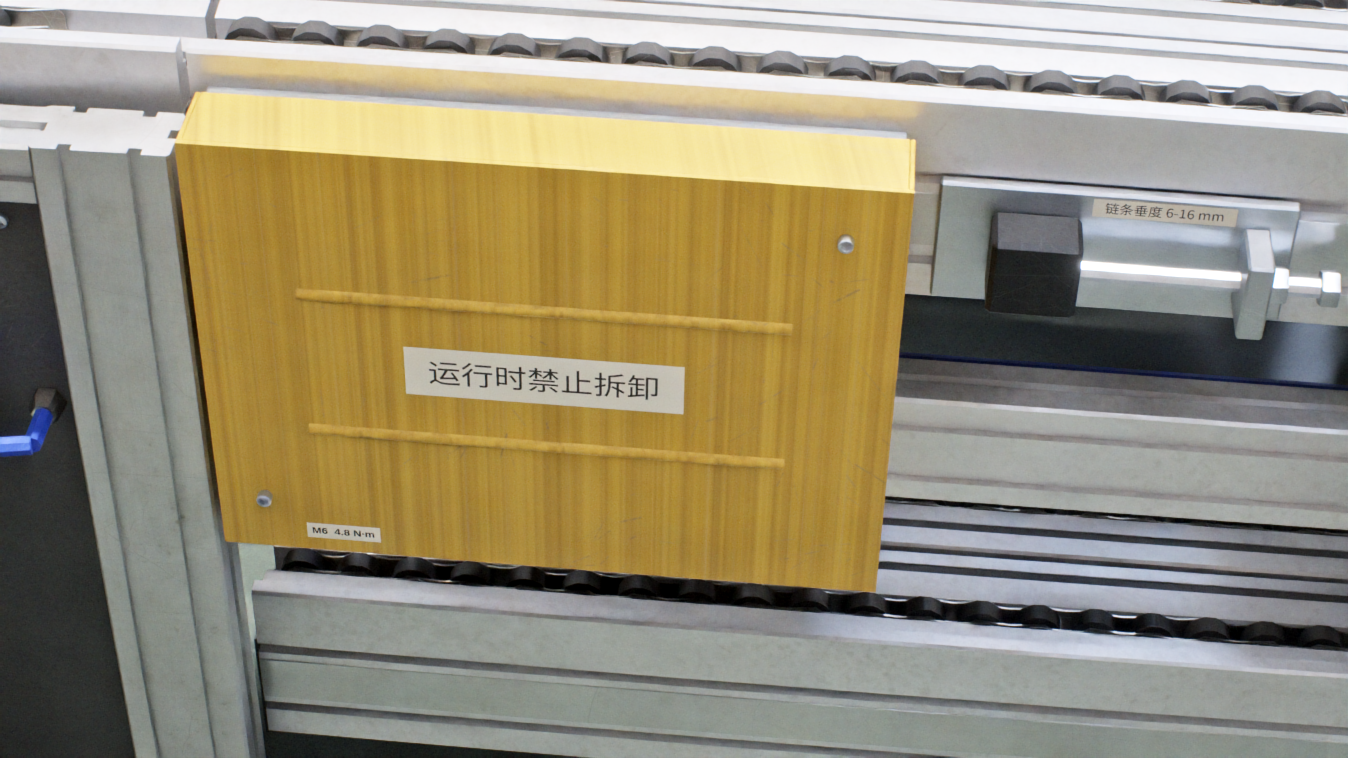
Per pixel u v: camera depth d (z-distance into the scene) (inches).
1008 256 55.55
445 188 54.70
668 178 54.05
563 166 54.17
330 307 57.07
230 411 59.32
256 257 56.33
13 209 57.26
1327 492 61.22
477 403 58.53
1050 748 67.70
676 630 66.06
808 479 59.17
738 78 55.40
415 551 61.73
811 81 55.38
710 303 56.10
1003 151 55.72
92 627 65.87
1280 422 60.18
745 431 58.39
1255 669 65.33
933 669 66.20
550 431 58.89
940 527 70.02
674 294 56.03
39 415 60.13
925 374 61.17
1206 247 56.50
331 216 55.43
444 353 57.63
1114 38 58.28
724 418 58.19
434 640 67.06
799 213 54.35
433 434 59.19
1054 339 94.38
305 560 68.23
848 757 68.64
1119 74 57.29
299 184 54.94
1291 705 66.00
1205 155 55.32
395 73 55.73
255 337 57.81
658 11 58.61
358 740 79.04
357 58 55.65
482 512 60.71
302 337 57.70
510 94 55.84
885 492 59.23
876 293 55.54
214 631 64.52
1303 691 65.64
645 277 55.79
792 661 66.44
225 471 60.56
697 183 54.07
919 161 56.07
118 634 64.91
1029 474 61.64
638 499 60.02
